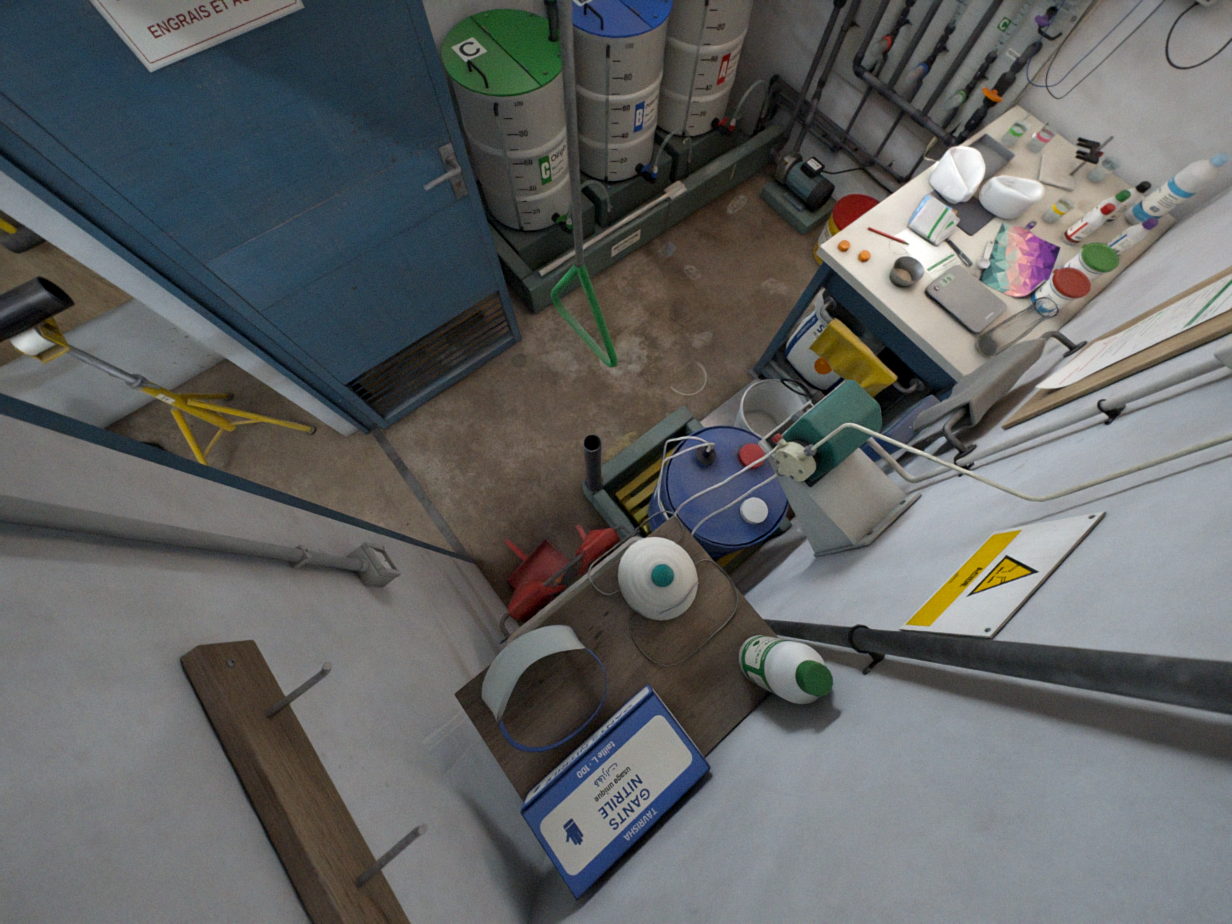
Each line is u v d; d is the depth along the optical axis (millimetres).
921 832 321
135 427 2173
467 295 1853
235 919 316
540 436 2218
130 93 861
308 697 527
